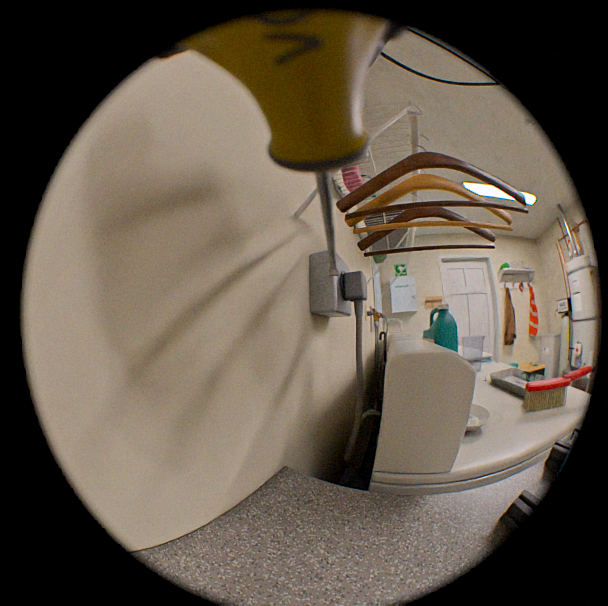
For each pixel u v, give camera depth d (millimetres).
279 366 214
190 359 110
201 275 122
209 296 130
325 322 359
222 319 142
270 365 198
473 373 123
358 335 295
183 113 56
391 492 142
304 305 281
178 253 101
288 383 229
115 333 56
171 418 84
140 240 70
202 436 104
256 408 169
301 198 287
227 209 142
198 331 119
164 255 90
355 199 261
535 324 850
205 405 115
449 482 103
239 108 117
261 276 192
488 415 161
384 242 874
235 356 153
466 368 129
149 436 62
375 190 246
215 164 117
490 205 132
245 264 169
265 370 190
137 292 72
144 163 51
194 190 104
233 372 148
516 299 1159
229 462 120
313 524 89
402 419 159
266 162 190
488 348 1484
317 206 356
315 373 307
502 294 1318
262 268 193
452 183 213
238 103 112
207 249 126
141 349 73
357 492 134
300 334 266
